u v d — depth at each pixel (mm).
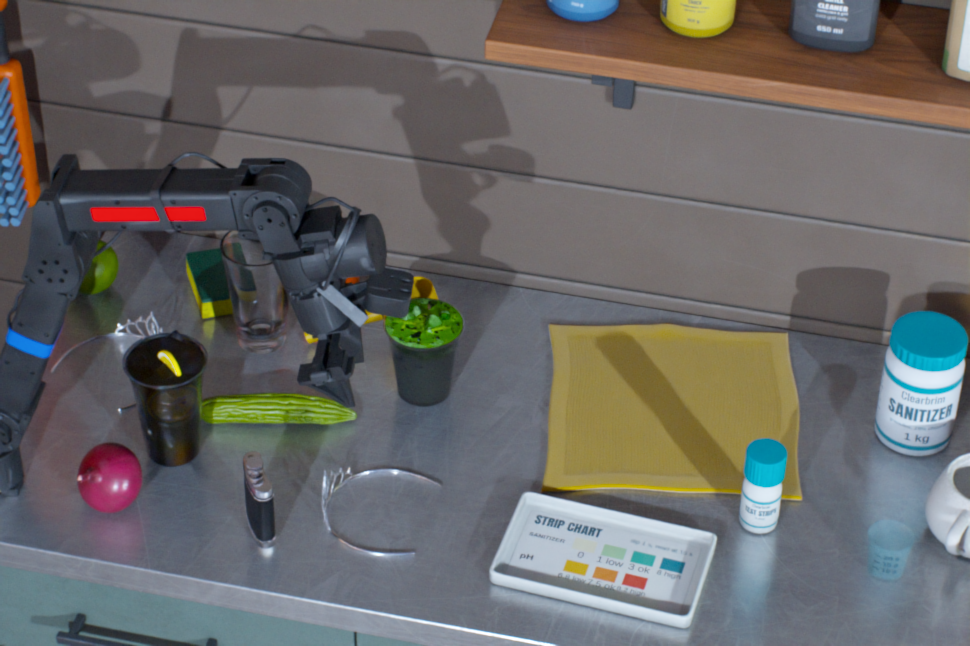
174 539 2596
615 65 2496
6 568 2644
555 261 2934
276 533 2607
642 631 2500
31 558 2590
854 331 2892
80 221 2376
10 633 2713
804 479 2694
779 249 2843
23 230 3109
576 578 2554
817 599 2542
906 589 2557
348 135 2887
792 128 2732
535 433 2747
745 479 2596
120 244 3021
